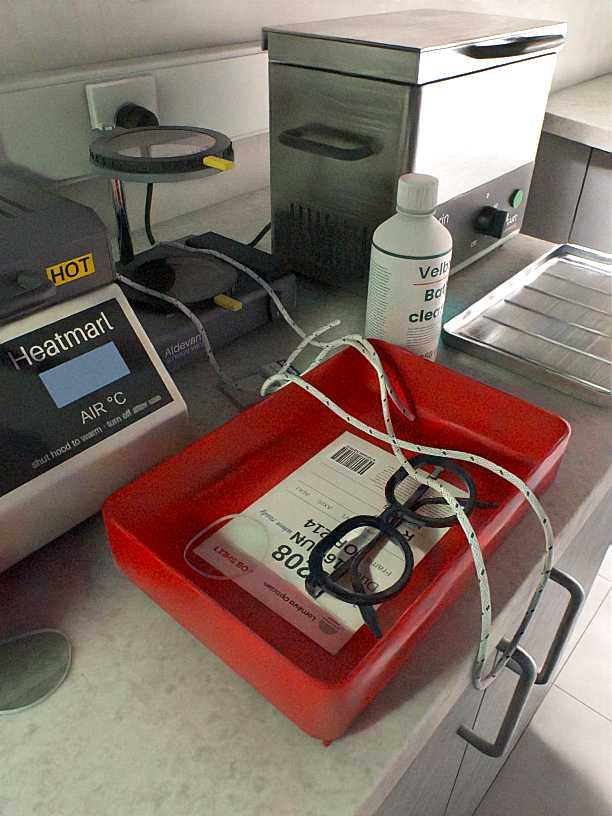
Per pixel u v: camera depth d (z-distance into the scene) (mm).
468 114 568
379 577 367
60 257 377
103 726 304
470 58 535
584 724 1229
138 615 354
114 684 321
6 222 375
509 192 694
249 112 803
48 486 362
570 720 1235
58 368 378
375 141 541
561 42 562
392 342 518
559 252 743
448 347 585
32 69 629
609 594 1473
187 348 533
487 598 324
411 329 508
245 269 580
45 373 373
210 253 610
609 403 508
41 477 360
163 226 805
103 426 387
